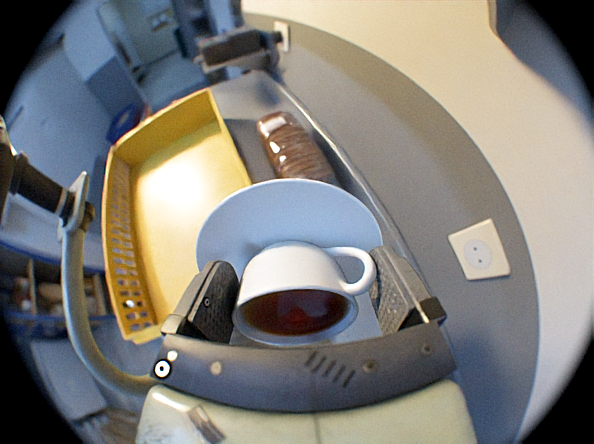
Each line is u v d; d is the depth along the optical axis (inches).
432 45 3.97
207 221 4.07
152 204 16.25
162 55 110.31
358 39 7.11
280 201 4.32
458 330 9.15
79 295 2.37
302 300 3.74
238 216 4.40
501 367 3.99
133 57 75.65
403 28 4.42
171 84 83.83
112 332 34.56
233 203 3.99
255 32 14.09
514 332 3.81
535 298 2.81
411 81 6.35
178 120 17.24
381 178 13.05
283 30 11.78
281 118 15.18
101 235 39.95
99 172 44.43
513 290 4.38
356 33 6.85
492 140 4.11
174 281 13.78
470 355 7.59
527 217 3.40
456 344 9.42
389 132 9.94
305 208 4.59
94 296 33.23
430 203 9.38
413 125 7.95
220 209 3.98
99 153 47.36
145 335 7.80
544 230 2.53
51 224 16.88
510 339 3.98
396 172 11.18
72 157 26.83
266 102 22.57
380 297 3.28
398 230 13.74
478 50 2.32
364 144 12.94
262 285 3.18
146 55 95.88
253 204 4.23
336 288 3.22
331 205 4.46
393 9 3.87
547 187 2.11
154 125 15.46
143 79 96.32
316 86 14.19
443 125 6.21
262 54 16.95
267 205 4.36
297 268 3.45
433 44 3.89
